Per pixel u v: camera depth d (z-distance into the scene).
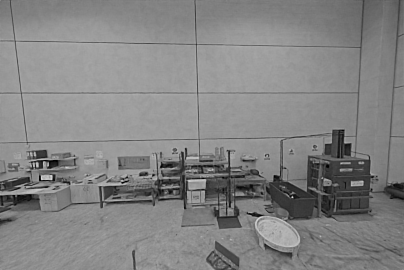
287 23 3.912
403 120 3.575
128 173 3.964
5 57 3.579
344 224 2.627
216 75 3.905
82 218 2.938
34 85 3.664
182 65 3.835
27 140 3.751
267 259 1.939
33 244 2.267
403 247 2.100
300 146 4.191
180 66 3.834
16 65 3.606
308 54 4.007
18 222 2.838
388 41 3.638
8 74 3.611
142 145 3.929
